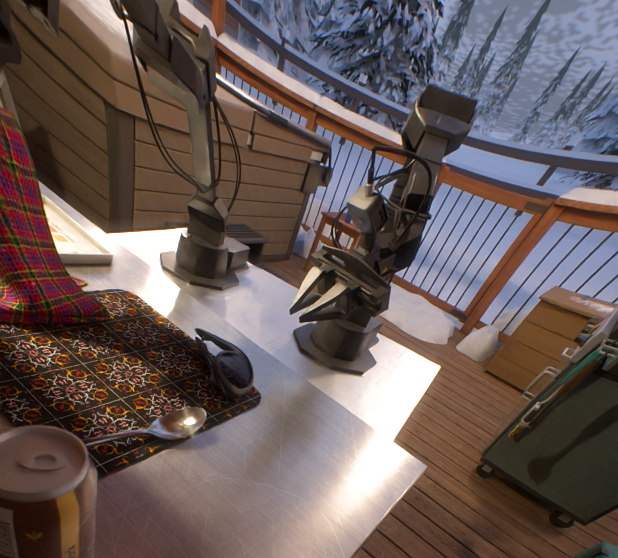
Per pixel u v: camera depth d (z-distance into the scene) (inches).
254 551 15.08
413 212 24.34
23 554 9.85
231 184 117.23
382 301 22.40
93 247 29.65
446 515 76.10
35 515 9.03
